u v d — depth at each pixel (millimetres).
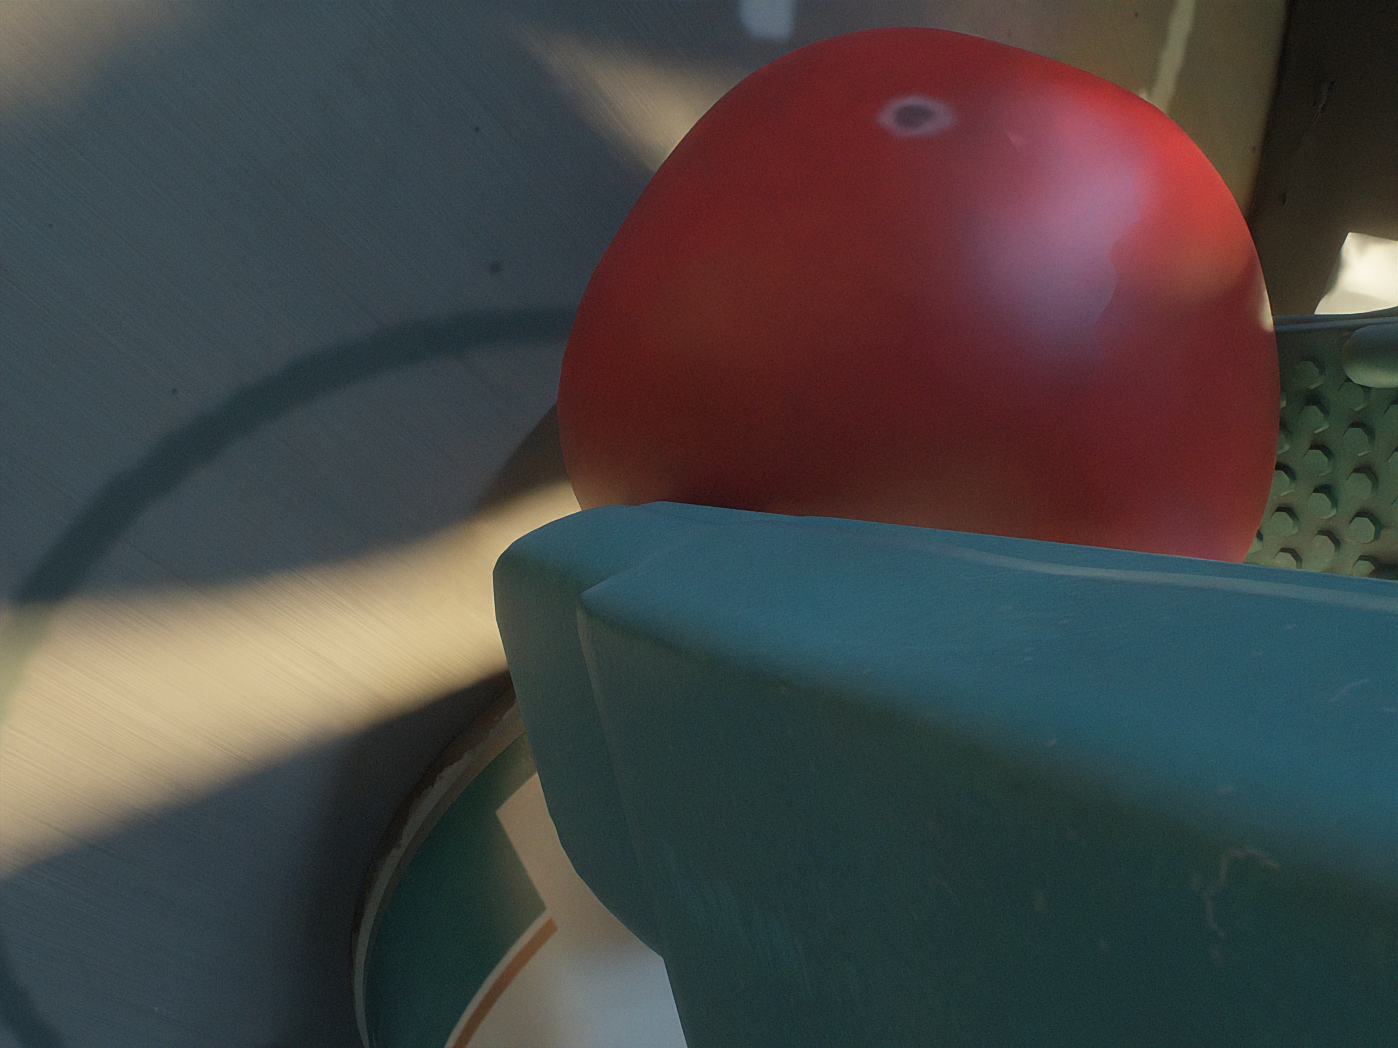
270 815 116
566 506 120
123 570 97
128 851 108
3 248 82
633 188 109
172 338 92
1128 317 61
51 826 103
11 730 97
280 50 87
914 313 60
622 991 88
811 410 62
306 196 93
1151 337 61
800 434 63
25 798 100
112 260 87
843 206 64
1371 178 138
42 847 103
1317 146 145
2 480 89
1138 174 64
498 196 102
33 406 88
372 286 99
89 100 81
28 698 97
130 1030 117
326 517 106
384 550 111
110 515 95
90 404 90
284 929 122
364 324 100
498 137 100
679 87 107
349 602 111
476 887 107
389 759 121
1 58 76
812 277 63
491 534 116
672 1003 85
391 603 113
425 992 106
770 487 64
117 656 100
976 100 66
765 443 64
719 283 66
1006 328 59
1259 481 72
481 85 97
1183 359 63
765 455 64
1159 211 64
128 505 95
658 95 106
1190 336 63
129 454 94
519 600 63
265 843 117
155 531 98
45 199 82
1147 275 62
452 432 109
